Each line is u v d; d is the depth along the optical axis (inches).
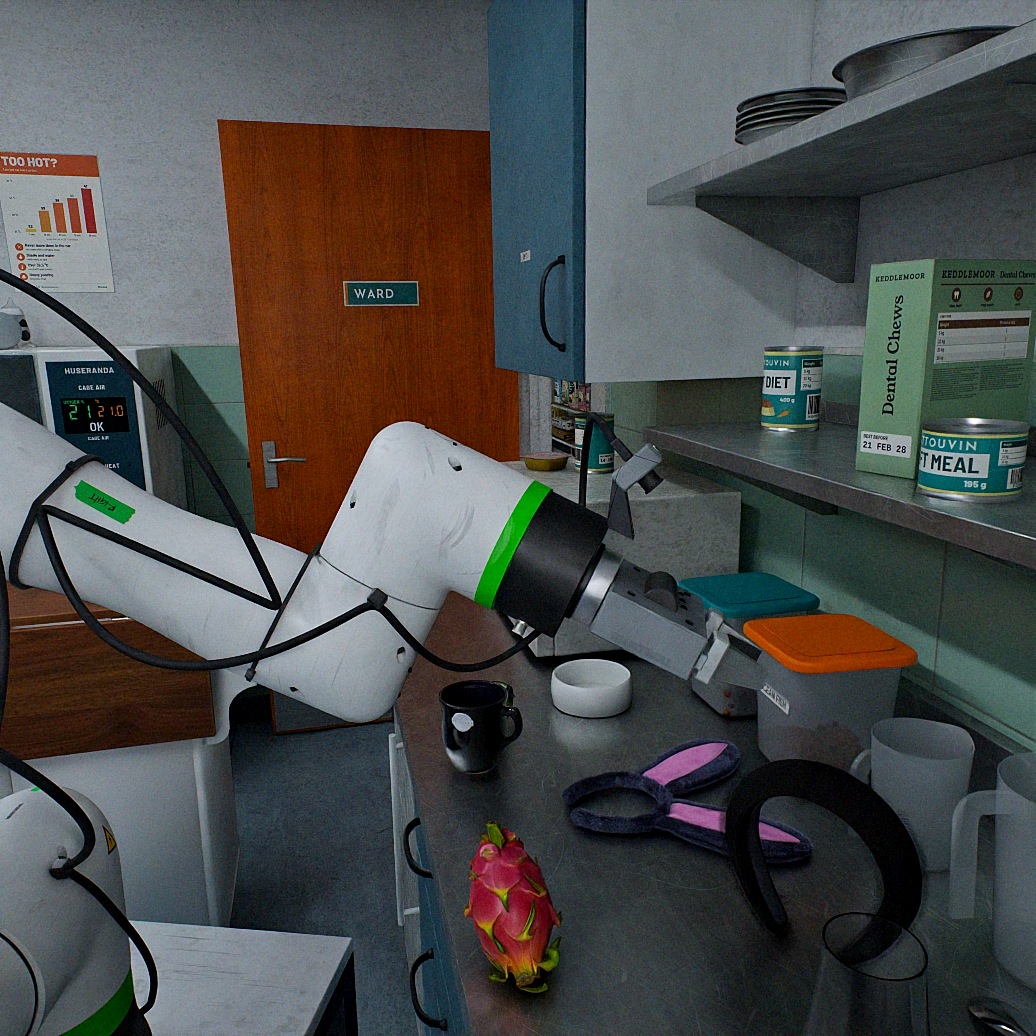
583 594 24.65
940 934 31.09
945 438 27.08
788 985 28.77
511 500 24.40
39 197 109.16
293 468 116.84
